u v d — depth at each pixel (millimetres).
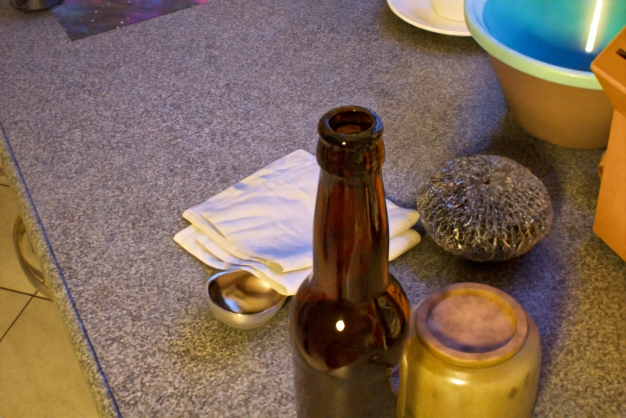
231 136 723
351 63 806
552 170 675
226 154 704
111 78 799
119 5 910
